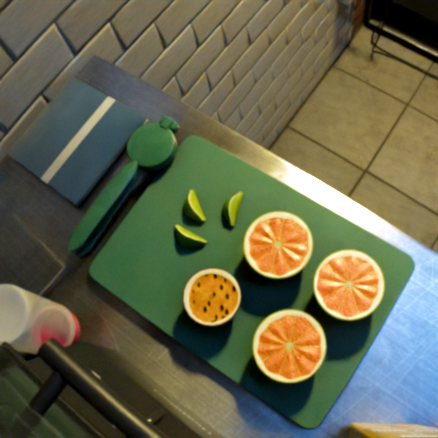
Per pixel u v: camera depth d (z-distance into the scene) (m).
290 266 0.502
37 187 0.643
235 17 0.985
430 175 1.485
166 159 0.588
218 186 0.585
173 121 0.603
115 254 0.576
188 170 0.599
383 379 0.487
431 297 0.508
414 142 1.534
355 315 0.472
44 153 0.644
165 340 0.542
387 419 0.471
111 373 0.428
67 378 0.276
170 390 0.521
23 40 0.587
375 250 0.526
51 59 0.647
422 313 0.504
